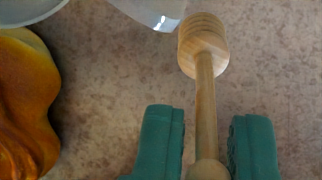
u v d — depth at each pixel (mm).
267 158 136
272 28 393
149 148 135
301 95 407
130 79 422
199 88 180
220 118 423
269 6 387
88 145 448
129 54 415
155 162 129
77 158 454
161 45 409
